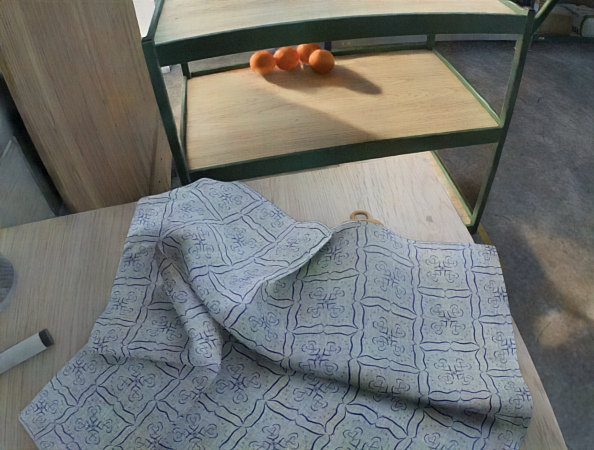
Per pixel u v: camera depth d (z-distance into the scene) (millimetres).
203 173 1052
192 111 1260
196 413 317
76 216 477
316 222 415
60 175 746
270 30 817
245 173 1076
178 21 921
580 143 1950
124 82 1291
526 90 2300
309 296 373
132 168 1281
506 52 2647
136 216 468
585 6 2689
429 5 916
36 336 350
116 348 338
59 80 771
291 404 319
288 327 358
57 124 751
